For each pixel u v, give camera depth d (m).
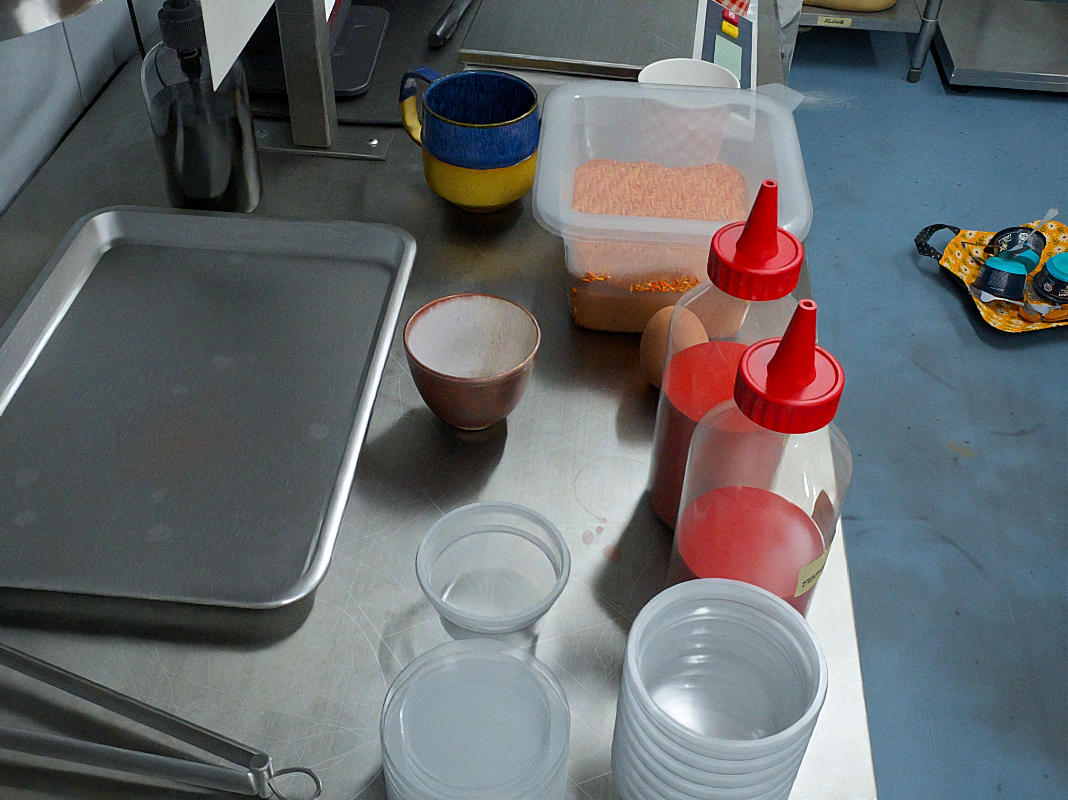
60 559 0.582
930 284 2.293
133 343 0.710
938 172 2.617
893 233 2.426
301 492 0.621
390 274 0.771
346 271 0.772
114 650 0.544
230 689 0.530
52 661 0.539
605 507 0.621
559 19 0.937
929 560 1.758
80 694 0.518
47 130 0.883
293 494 0.620
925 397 2.039
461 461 0.644
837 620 0.569
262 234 0.783
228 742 0.487
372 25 1.038
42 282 0.720
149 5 1.050
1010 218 2.482
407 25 1.062
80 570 0.577
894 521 1.816
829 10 2.859
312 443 0.649
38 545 0.589
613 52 0.895
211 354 0.704
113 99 0.942
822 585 0.585
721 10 1.016
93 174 0.856
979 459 1.926
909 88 2.922
